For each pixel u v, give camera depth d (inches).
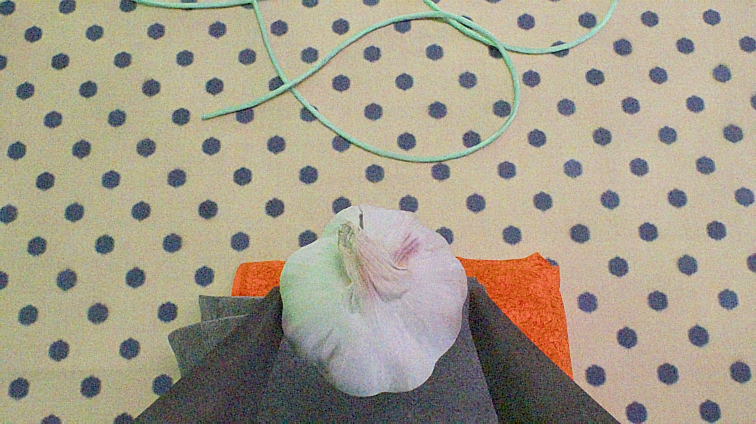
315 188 12.89
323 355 5.40
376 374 5.32
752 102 13.29
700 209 12.68
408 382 5.49
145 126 13.30
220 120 13.32
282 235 12.63
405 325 5.29
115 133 13.26
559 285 11.24
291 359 9.79
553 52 13.66
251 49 13.76
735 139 13.08
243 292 11.77
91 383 11.91
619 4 13.95
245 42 13.80
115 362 12.00
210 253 12.55
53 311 12.28
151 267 12.49
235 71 13.62
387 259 5.10
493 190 12.84
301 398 9.72
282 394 9.71
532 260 11.56
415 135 13.18
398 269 5.18
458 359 9.90
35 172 13.05
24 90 13.55
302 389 9.75
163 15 14.01
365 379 5.32
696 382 11.79
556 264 12.42
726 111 13.24
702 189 12.79
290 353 9.80
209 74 13.61
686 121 13.19
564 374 4.29
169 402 3.83
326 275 5.38
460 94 13.42
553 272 11.18
